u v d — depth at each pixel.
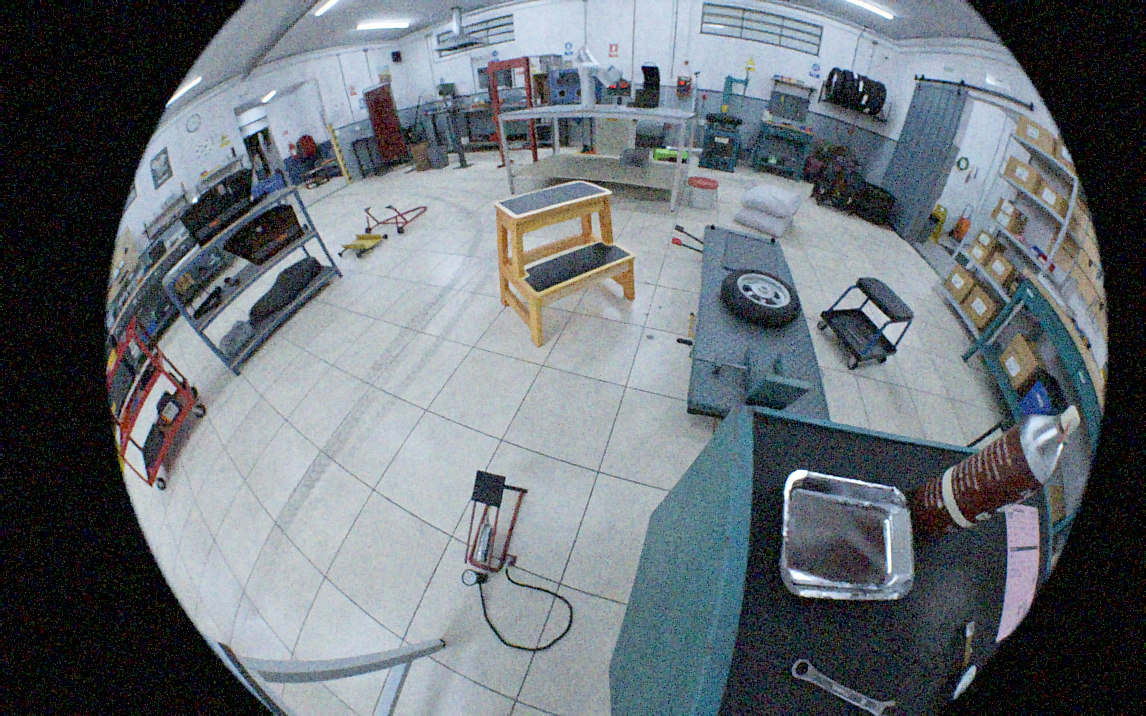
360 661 0.288
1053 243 0.669
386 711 0.288
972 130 2.232
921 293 1.953
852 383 1.281
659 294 1.747
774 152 4.287
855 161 3.650
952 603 0.116
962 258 2.866
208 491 0.672
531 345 1.447
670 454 1.065
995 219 1.217
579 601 0.718
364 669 0.281
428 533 0.825
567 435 1.118
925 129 2.128
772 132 3.706
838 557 0.183
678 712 0.126
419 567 0.741
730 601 0.170
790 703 0.106
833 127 3.582
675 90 4.049
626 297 1.719
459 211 2.763
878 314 1.692
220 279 2.265
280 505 0.771
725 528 0.215
